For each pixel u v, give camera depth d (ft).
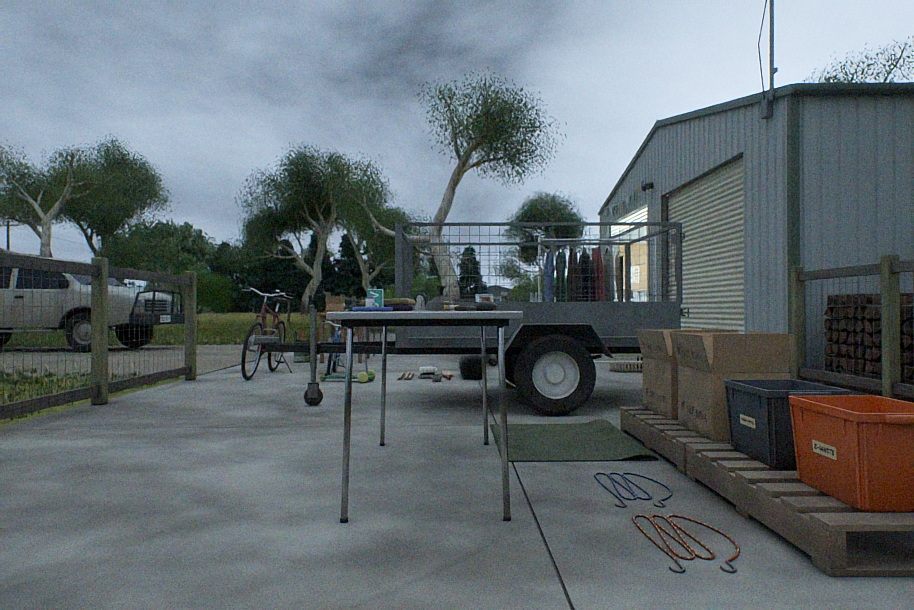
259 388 22.089
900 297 19.416
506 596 5.969
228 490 9.539
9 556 7.058
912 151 23.661
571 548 7.159
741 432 9.501
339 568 6.632
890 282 18.290
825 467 7.402
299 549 7.165
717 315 31.056
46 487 9.799
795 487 7.720
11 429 14.670
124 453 12.087
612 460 11.297
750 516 8.161
